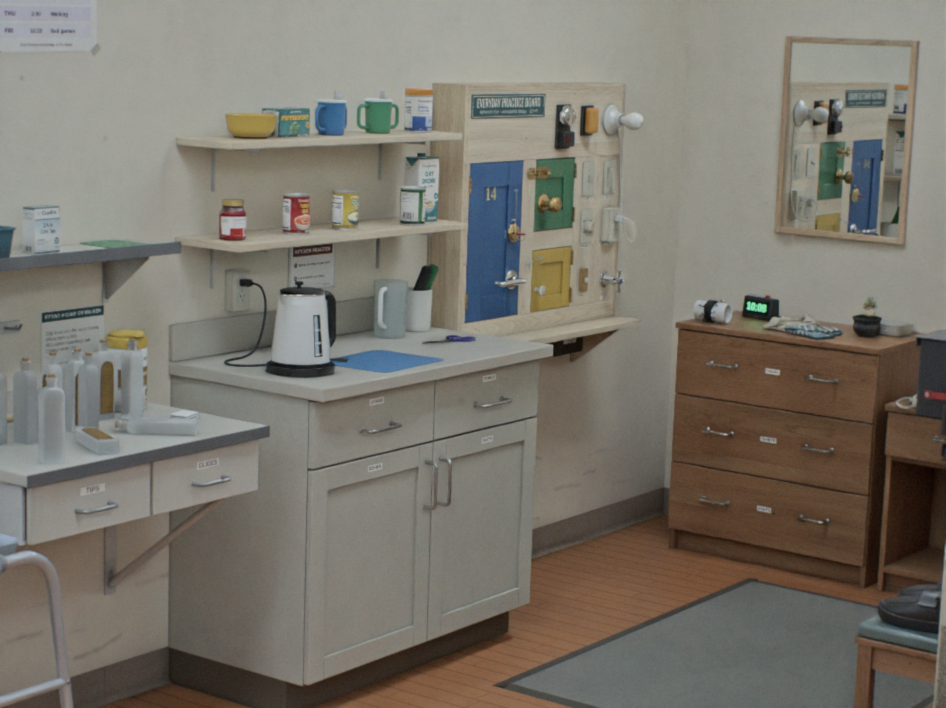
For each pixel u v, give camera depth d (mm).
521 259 6415
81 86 4979
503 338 5947
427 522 5533
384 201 6016
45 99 4890
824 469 6697
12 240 4662
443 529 5599
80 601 5201
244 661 5322
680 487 7040
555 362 6892
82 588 5201
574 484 7092
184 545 5407
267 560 5230
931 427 6455
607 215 6755
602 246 6799
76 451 4587
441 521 5586
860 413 6595
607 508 7289
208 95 5348
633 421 7369
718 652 5928
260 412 5185
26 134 4856
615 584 6629
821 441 6691
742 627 6186
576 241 6664
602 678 5653
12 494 4384
